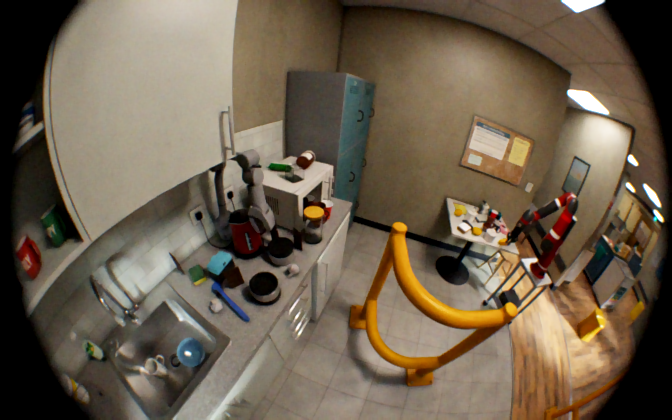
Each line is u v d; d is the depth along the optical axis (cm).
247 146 110.6
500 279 199.3
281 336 91.1
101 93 15.9
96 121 17.5
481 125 159.1
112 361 25.8
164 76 30.2
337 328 150.3
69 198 14.3
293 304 87.1
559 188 202.8
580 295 146.5
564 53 58.0
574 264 140.3
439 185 210.3
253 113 106.1
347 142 149.4
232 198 110.1
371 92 175.3
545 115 120.0
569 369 62.9
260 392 78.1
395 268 84.6
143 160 33.5
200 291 71.8
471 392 92.8
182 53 31.4
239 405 56.4
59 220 13.8
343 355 130.1
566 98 95.5
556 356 87.9
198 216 85.5
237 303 71.7
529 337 122.8
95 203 22.0
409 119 188.5
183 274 76.5
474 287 191.0
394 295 183.0
